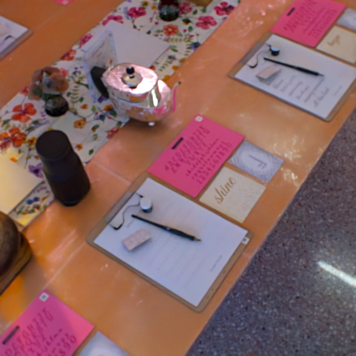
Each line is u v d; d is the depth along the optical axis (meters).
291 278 2.035
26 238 1.312
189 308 1.201
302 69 1.596
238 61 1.656
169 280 1.237
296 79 1.588
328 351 1.869
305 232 2.147
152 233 1.312
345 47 1.661
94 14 1.832
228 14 1.787
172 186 1.397
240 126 1.503
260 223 1.318
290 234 2.145
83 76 1.655
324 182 2.281
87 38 1.758
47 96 1.496
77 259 1.289
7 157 1.485
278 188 1.374
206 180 1.398
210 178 1.400
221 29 1.748
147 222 1.326
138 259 1.273
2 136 1.531
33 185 1.417
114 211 1.358
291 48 1.667
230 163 1.430
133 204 1.365
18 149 1.499
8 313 1.219
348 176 2.291
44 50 1.739
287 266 2.065
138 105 1.418
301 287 2.012
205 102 1.564
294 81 1.584
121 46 1.719
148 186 1.395
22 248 1.268
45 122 1.553
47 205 1.383
